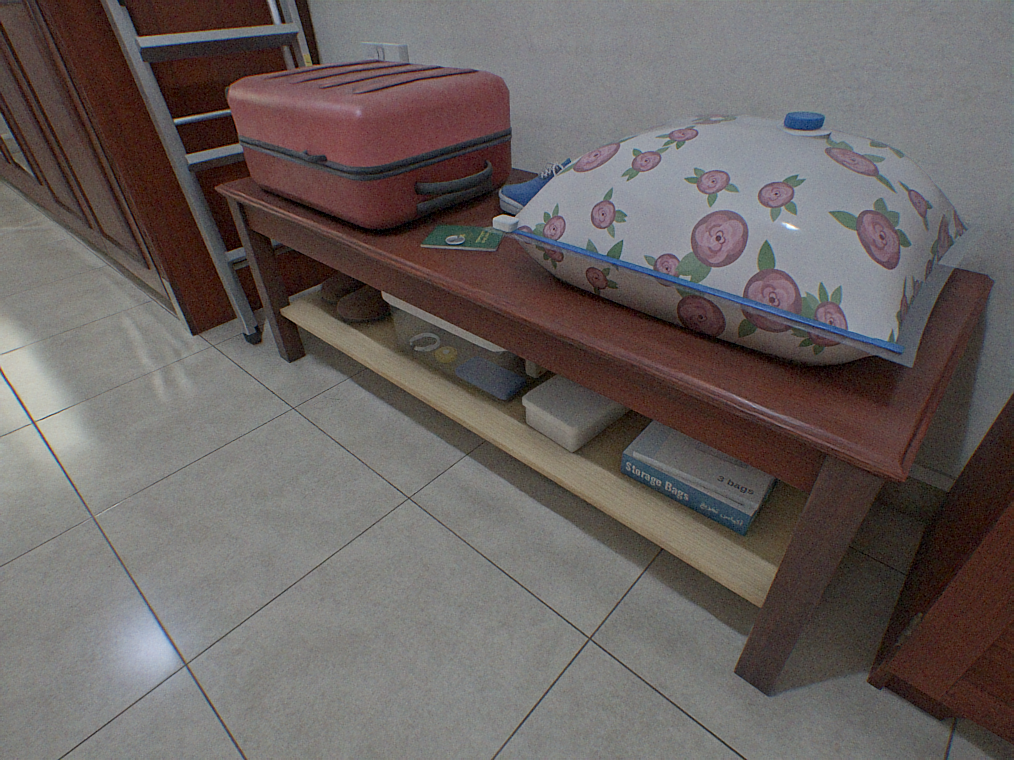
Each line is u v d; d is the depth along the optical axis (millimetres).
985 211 747
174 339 1584
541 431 974
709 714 749
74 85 1244
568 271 734
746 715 747
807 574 616
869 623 844
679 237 606
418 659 822
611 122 1054
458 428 1236
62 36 1156
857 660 801
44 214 2498
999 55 671
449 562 955
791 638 680
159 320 1676
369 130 827
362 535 1008
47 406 1349
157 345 1560
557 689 781
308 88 905
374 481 1114
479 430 996
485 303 761
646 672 796
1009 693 624
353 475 1129
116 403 1350
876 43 742
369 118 821
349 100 827
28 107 1609
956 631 625
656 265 630
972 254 778
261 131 999
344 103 826
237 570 956
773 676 736
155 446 1219
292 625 872
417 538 998
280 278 1351
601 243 669
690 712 752
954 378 865
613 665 806
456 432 1225
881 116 775
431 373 1139
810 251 528
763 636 712
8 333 1642
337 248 1021
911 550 945
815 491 560
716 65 886
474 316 833
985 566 569
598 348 656
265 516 1050
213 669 820
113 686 804
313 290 1805
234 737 745
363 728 749
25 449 1225
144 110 1306
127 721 766
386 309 1321
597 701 767
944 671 660
